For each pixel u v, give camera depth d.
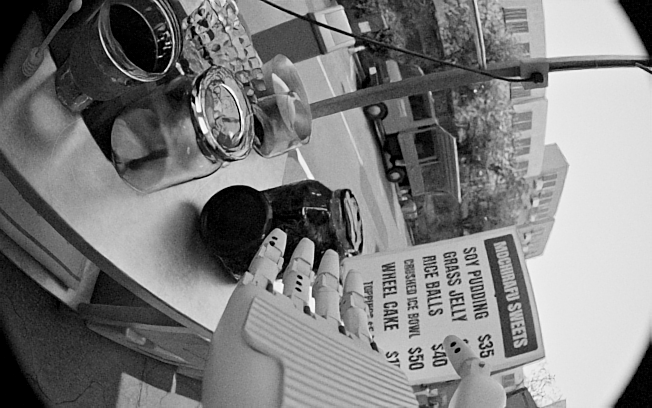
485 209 16.426
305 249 0.203
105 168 0.285
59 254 0.561
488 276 1.912
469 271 1.992
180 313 0.357
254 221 0.416
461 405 0.099
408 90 0.795
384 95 0.813
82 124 0.255
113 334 0.731
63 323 0.695
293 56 2.275
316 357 0.094
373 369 0.106
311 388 0.078
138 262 0.311
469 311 1.819
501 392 0.103
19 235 0.449
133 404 0.845
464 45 9.535
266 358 0.082
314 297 0.181
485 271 1.943
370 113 8.531
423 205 14.572
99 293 0.838
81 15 0.208
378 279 2.214
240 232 0.411
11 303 0.509
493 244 2.039
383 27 7.922
